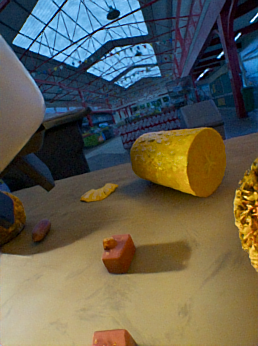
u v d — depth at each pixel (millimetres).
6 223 62
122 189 297
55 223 247
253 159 233
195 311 78
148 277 112
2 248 212
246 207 75
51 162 1120
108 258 119
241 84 4226
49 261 161
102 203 266
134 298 99
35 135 51
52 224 246
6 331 95
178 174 173
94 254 155
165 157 188
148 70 12710
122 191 288
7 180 993
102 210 242
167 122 4774
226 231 127
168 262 120
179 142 172
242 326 65
